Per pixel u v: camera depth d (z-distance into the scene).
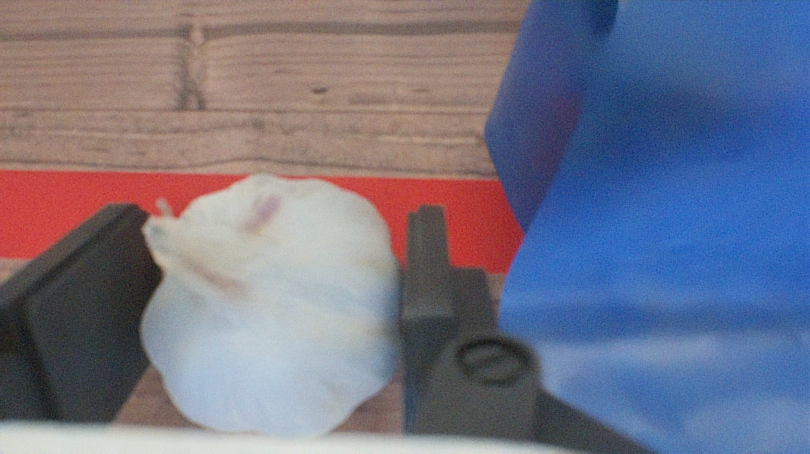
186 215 0.098
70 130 0.147
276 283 0.086
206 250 0.082
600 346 0.122
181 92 0.151
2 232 0.136
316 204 0.097
